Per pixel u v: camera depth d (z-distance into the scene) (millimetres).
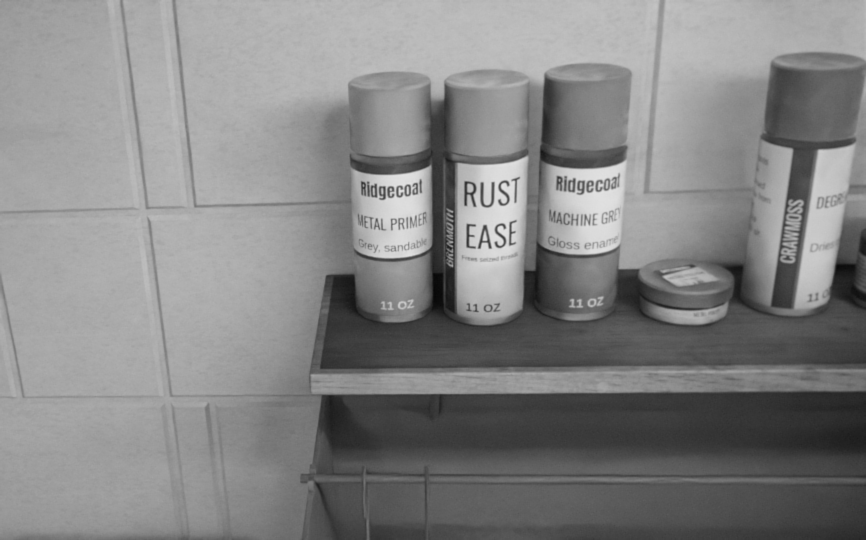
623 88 795
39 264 1034
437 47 902
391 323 892
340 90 928
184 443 1104
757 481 813
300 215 982
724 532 1038
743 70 882
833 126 783
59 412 1106
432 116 928
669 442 1002
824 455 990
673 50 882
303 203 979
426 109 829
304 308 1022
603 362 804
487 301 864
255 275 1013
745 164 915
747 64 880
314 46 914
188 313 1039
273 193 975
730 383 784
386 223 854
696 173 923
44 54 944
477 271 855
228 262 1010
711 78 888
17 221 1020
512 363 813
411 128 824
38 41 939
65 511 1160
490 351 835
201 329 1045
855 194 920
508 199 829
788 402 971
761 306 860
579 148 810
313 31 908
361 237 873
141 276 1027
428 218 867
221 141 960
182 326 1046
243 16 910
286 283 1013
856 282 857
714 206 934
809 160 796
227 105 945
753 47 873
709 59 881
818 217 813
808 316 850
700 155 916
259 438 1091
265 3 903
